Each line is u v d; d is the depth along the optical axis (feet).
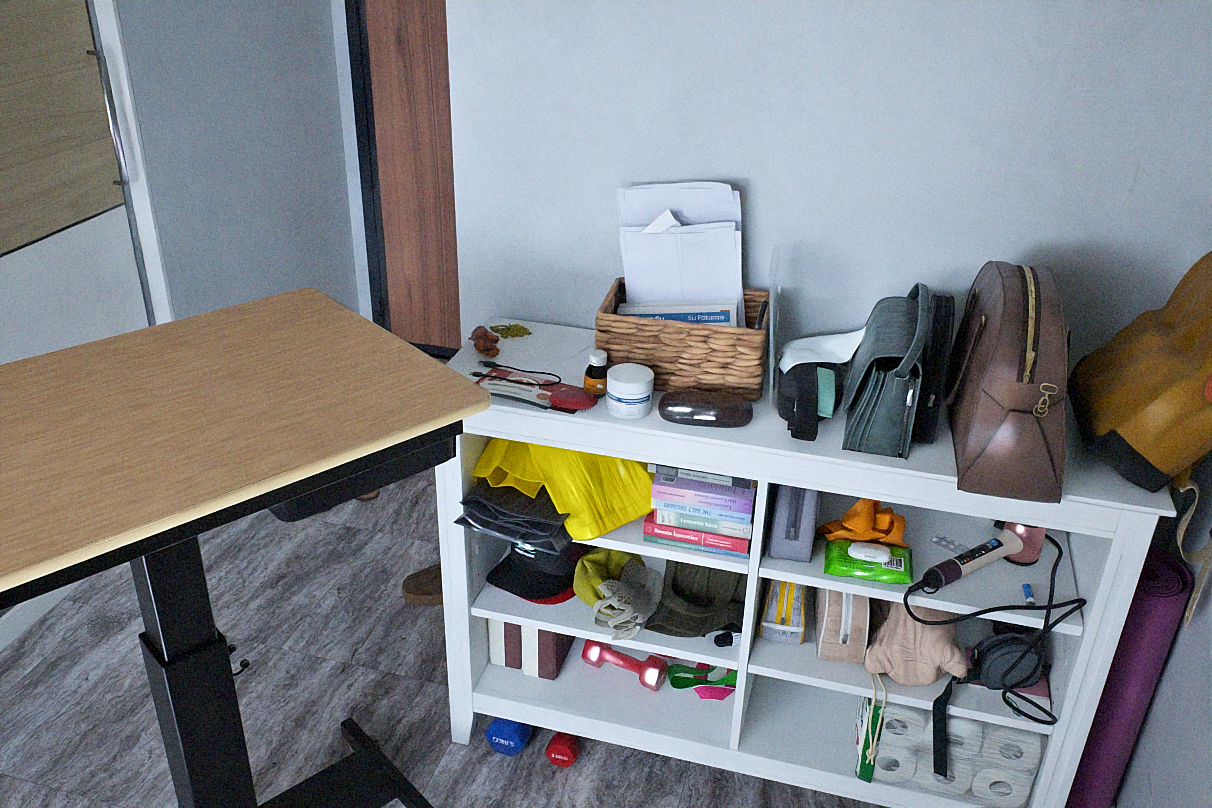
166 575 5.037
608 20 6.003
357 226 12.388
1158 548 6.521
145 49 8.619
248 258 10.469
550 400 5.860
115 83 8.506
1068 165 5.676
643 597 6.689
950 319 5.441
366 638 8.304
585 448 5.952
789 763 6.598
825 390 5.759
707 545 6.126
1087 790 6.456
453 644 6.926
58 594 8.593
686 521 6.115
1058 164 5.688
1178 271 5.764
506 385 6.072
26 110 7.770
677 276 6.335
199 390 4.602
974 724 6.131
